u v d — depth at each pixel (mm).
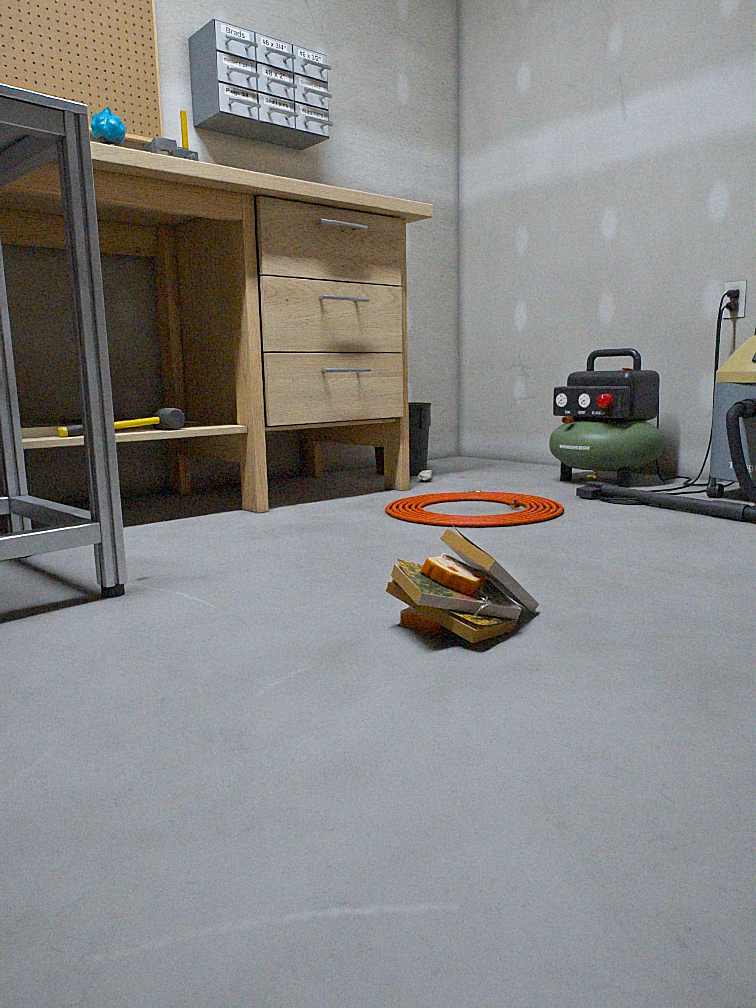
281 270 2013
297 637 1087
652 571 1403
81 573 1474
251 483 2087
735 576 1358
